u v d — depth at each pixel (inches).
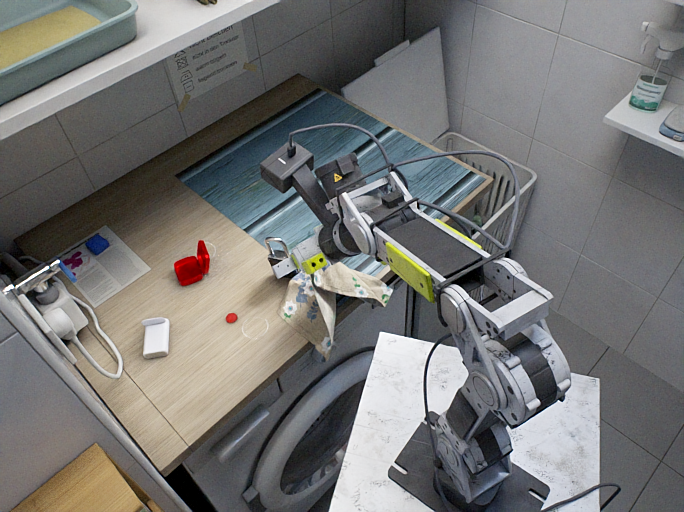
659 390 73.19
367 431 36.21
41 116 28.55
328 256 33.97
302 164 31.78
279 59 58.52
